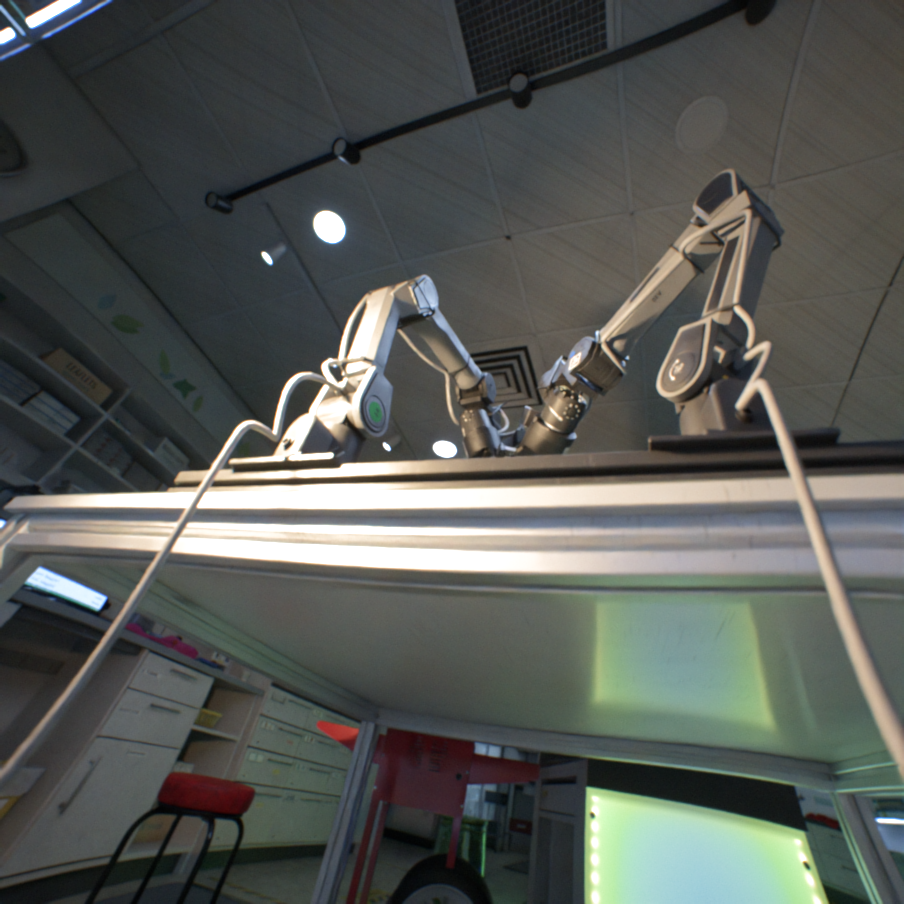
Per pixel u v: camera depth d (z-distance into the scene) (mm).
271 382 3404
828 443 301
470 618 521
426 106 1837
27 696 2147
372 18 1639
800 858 1067
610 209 2053
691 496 293
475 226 2238
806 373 2529
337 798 3328
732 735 856
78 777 1843
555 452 708
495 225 2217
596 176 1949
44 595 1799
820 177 1783
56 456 2168
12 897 1752
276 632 767
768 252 461
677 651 508
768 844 1075
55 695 2124
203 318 2998
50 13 1074
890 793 782
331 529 373
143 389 2804
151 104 2000
